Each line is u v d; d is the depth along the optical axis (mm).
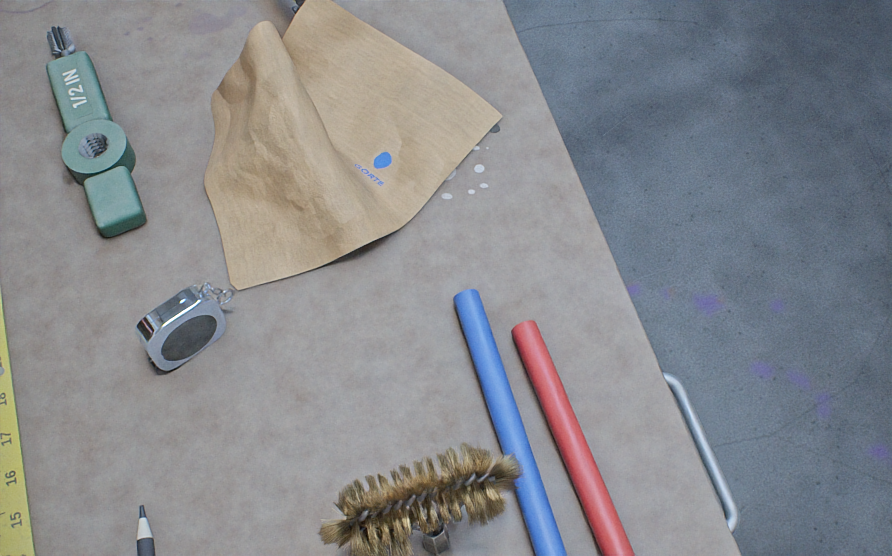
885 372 1598
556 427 644
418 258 715
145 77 796
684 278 1685
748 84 1840
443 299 700
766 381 1602
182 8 823
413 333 691
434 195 736
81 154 744
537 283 701
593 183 1772
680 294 1674
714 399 1595
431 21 803
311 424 668
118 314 710
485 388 658
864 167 1754
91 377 691
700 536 623
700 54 1874
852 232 1703
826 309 1648
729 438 1567
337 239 704
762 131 1797
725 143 1791
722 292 1671
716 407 1589
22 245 738
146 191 751
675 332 1646
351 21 764
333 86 775
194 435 669
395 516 555
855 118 1797
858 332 1628
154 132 773
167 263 725
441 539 611
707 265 1693
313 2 755
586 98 1847
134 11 824
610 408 661
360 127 760
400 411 668
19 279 726
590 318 688
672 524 627
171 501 651
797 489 1529
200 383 684
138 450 667
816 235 1705
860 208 1721
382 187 738
